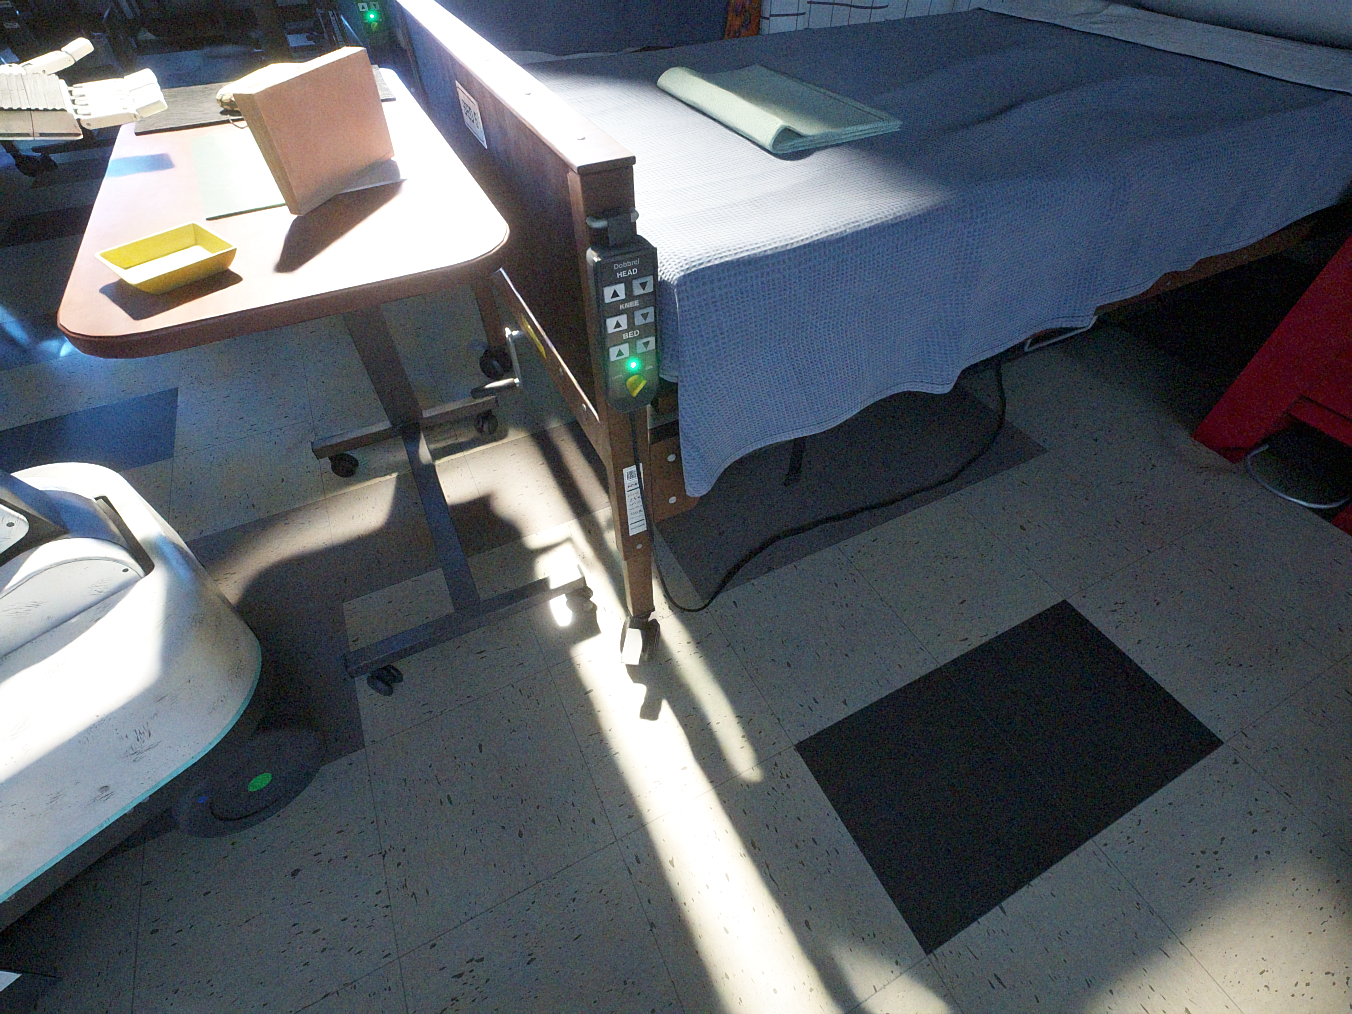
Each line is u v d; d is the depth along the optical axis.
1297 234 1.204
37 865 0.656
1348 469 1.305
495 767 0.963
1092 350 1.720
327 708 1.030
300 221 0.623
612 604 1.165
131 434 1.506
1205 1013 0.758
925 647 1.099
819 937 0.812
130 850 0.888
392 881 0.859
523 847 0.887
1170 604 1.156
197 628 0.716
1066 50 1.257
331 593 1.186
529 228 0.768
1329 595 1.168
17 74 0.708
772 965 0.793
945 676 1.061
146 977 0.789
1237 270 1.982
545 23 1.817
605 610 1.156
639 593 0.986
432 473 1.276
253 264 0.562
